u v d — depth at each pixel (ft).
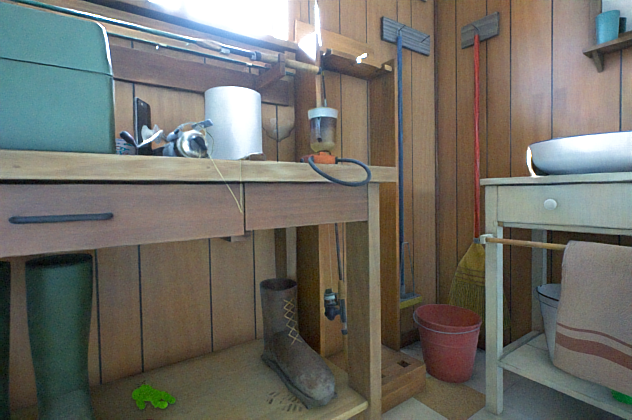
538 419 3.508
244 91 2.624
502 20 4.681
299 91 3.835
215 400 2.595
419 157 5.368
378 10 4.784
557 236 4.207
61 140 1.422
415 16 5.261
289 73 3.442
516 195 3.336
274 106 3.831
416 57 5.290
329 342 4.348
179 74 3.153
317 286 3.650
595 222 2.817
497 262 3.529
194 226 1.755
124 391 2.737
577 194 2.916
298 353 2.766
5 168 1.254
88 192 1.485
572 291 2.752
